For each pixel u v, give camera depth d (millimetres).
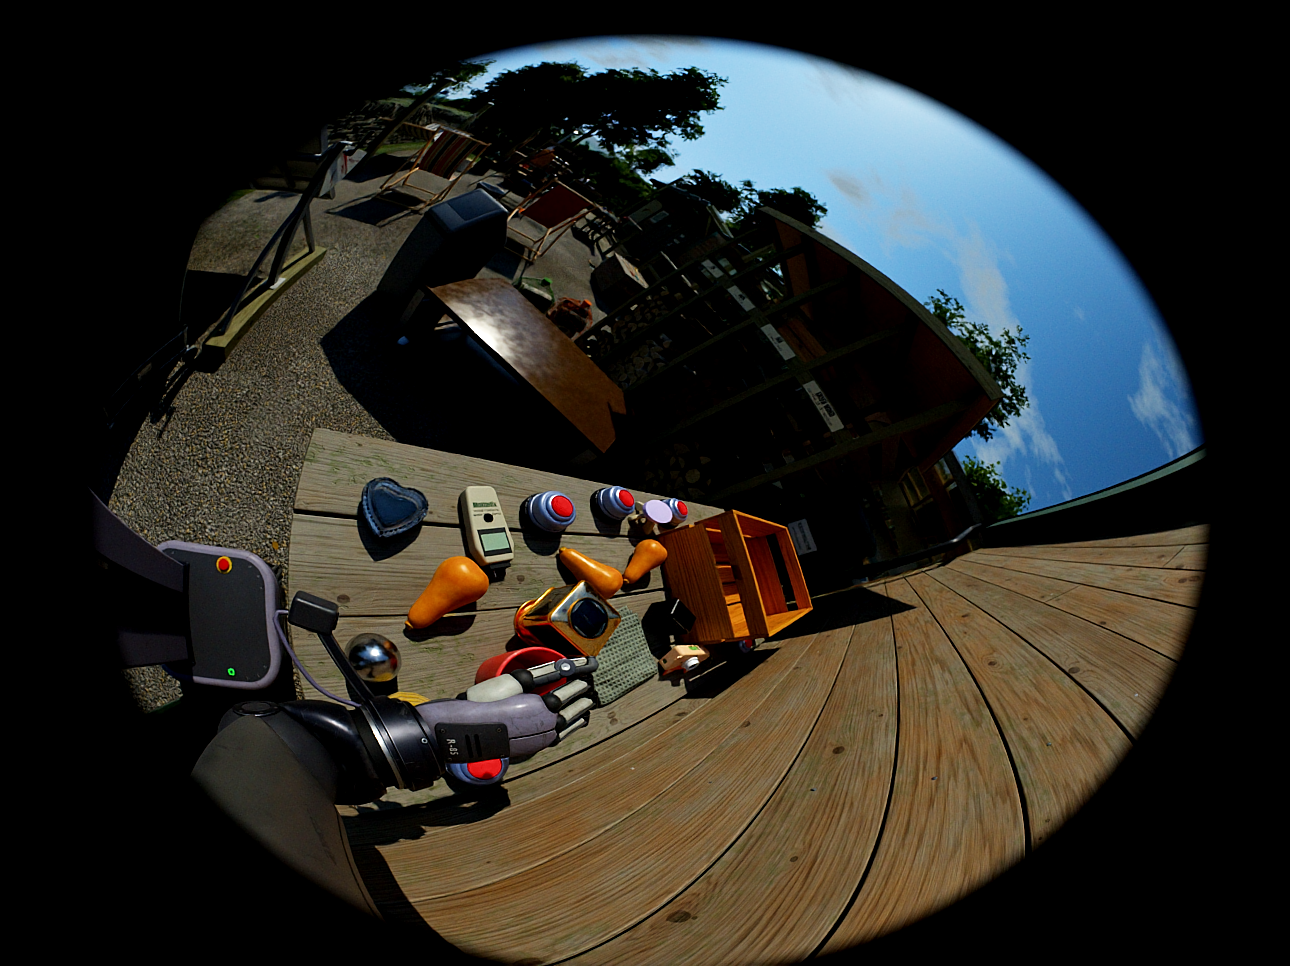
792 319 1984
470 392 1269
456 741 118
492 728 132
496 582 422
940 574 1138
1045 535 810
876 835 89
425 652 303
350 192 769
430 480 402
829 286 1209
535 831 170
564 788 270
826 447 1987
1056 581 363
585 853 136
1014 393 10950
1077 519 599
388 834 102
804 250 1320
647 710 507
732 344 2232
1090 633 140
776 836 132
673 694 574
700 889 79
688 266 1821
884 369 1528
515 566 457
